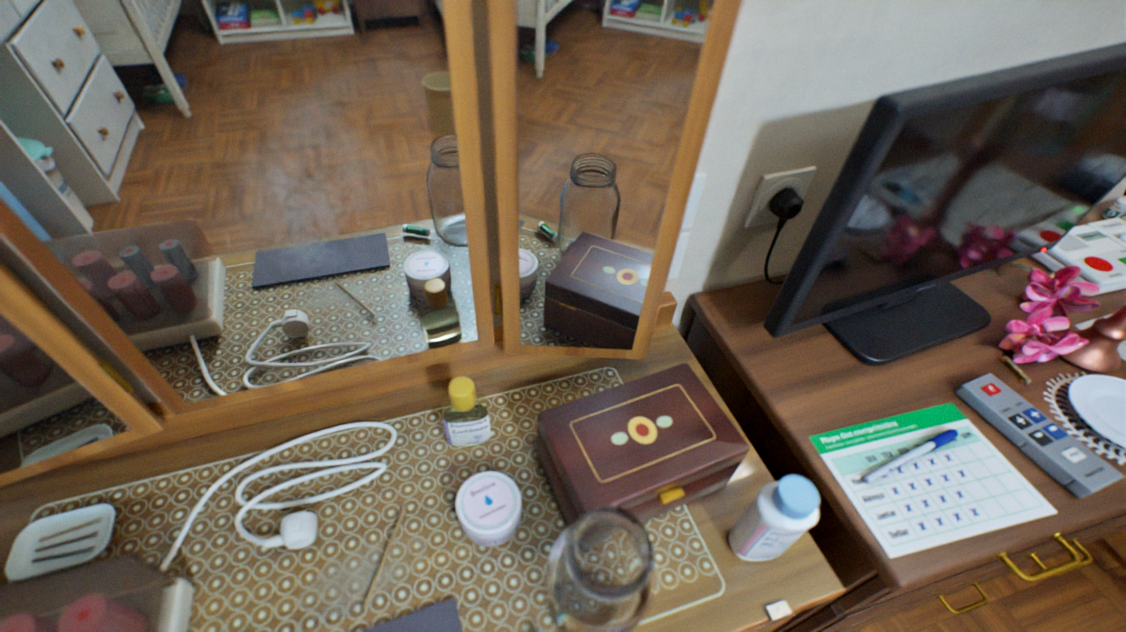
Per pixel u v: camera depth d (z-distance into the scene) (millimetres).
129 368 604
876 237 588
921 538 567
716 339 770
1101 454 642
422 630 532
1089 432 659
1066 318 719
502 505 571
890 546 561
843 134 680
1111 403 678
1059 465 609
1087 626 1234
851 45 586
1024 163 592
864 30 578
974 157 546
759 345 744
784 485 509
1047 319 723
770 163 677
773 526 512
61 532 588
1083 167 651
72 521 597
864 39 586
